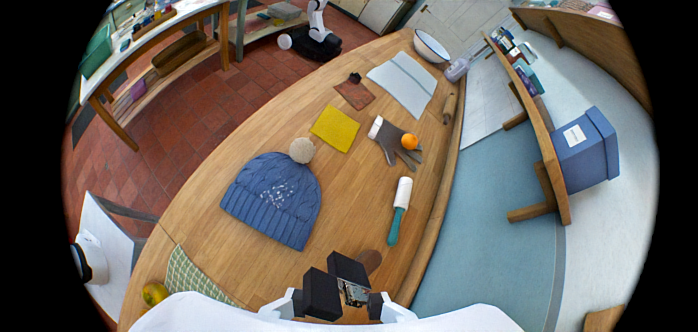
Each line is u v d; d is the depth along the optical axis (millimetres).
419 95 852
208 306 56
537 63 486
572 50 264
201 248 292
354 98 643
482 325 60
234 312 61
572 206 192
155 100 883
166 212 267
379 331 68
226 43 1055
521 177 375
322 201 472
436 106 901
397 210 533
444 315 77
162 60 745
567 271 136
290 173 432
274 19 1553
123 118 510
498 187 439
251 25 1365
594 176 125
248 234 361
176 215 281
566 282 125
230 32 1234
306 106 546
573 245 152
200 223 310
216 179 362
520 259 251
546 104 377
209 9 629
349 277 136
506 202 381
